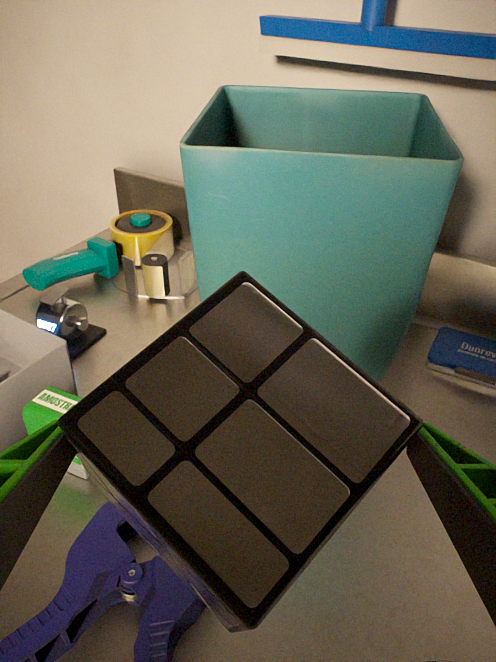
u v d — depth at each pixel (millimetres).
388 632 396
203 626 398
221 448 115
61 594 385
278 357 127
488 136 609
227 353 126
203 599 139
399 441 120
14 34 902
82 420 115
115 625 398
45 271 728
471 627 400
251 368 125
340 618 404
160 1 736
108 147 917
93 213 1020
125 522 447
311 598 416
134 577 395
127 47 799
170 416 118
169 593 386
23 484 100
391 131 554
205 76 756
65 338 645
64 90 906
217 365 125
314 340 130
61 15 833
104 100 871
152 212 851
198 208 418
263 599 103
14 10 877
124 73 825
